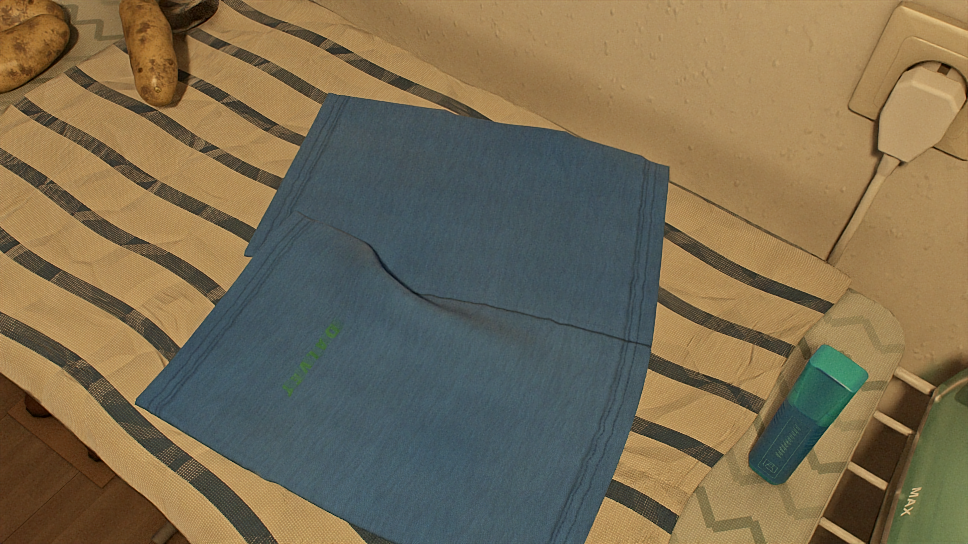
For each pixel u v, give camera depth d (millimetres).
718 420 527
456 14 733
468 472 499
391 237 603
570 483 496
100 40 734
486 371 533
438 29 760
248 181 639
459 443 510
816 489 503
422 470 500
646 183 634
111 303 571
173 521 501
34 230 607
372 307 547
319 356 544
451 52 770
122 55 720
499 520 482
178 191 631
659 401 535
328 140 659
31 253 595
